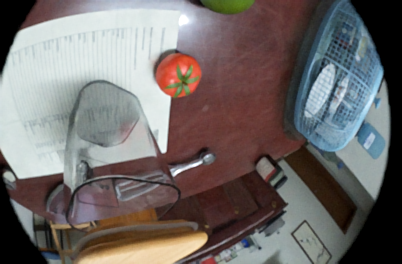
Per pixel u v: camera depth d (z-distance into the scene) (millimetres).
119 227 76
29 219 874
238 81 314
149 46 206
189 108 300
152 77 235
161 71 205
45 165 219
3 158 159
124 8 161
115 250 64
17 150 173
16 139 165
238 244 1416
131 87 229
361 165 1423
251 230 1469
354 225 1760
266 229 1674
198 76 216
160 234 91
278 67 342
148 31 193
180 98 279
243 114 381
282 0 238
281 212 1699
